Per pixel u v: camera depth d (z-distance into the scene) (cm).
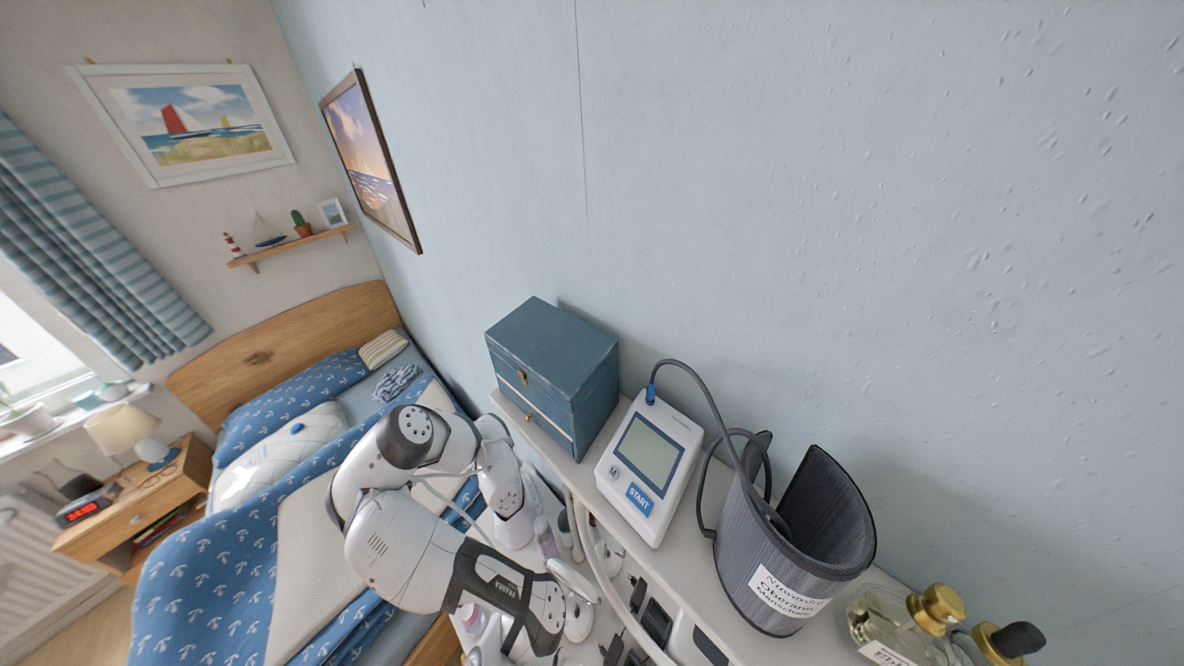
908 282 18.8
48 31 100.3
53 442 120.9
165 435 148.7
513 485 67.9
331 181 183.1
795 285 23.9
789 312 25.0
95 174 115.4
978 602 22.7
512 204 49.9
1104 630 17.8
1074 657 19.5
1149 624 16.3
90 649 126.7
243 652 85.0
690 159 26.1
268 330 172.1
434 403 147.3
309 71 133.4
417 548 41.1
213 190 143.7
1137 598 16.3
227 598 94.4
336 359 186.6
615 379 43.1
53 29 101.0
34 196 98.8
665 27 23.2
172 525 144.1
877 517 26.2
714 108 23.1
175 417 150.3
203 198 141.6
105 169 117.1
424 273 117.2
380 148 87.5
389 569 38.5
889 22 15.2
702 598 27.3
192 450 149.5
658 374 40.4
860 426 24.3
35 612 121.0
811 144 19.7
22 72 98.3
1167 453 13.8
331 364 182.0
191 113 131.6
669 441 33.9
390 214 116.3
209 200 143.3
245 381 168.5
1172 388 13.0
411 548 40.6
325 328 196.7
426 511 45.7
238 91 141.9
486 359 99.5
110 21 109.9
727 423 34.9
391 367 195.4
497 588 44.0
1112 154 12.1
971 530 21.2
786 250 23.4
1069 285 14.2
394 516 40.9
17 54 96.8
